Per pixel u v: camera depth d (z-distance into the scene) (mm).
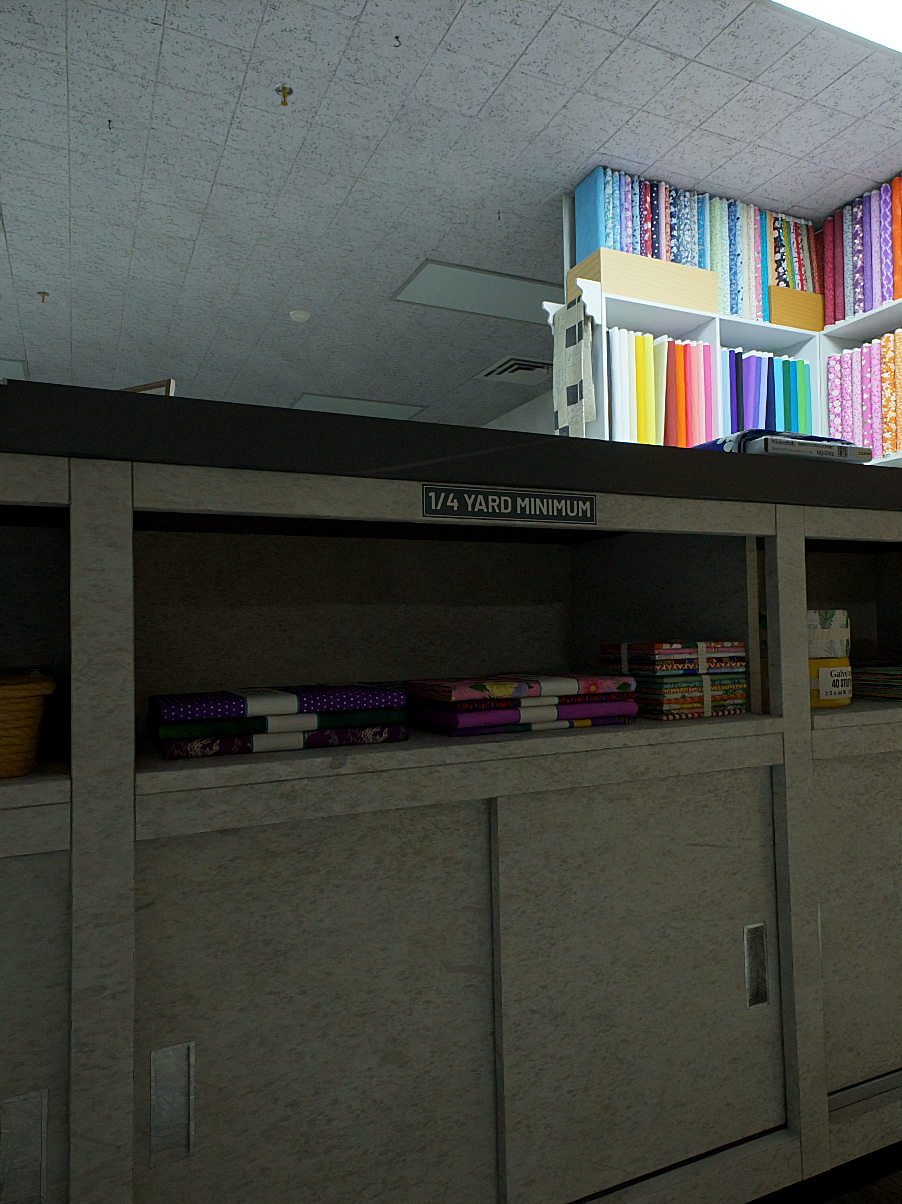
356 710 792
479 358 6225
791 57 3043
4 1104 637
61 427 622
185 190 3832
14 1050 630
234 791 684
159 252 4432
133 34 2858
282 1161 733
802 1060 942
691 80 3146
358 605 1211
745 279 4005
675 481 875
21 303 5082
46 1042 639
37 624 1030
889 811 1085
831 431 4104
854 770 1060
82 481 642
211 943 713
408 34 2872
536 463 802
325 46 2924
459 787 772
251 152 3544
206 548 1121
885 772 1084
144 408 648
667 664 945
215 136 3428
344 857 766
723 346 4304
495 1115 823
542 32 2878
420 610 1254
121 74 3055
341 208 4009
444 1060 802
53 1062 640
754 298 4010
